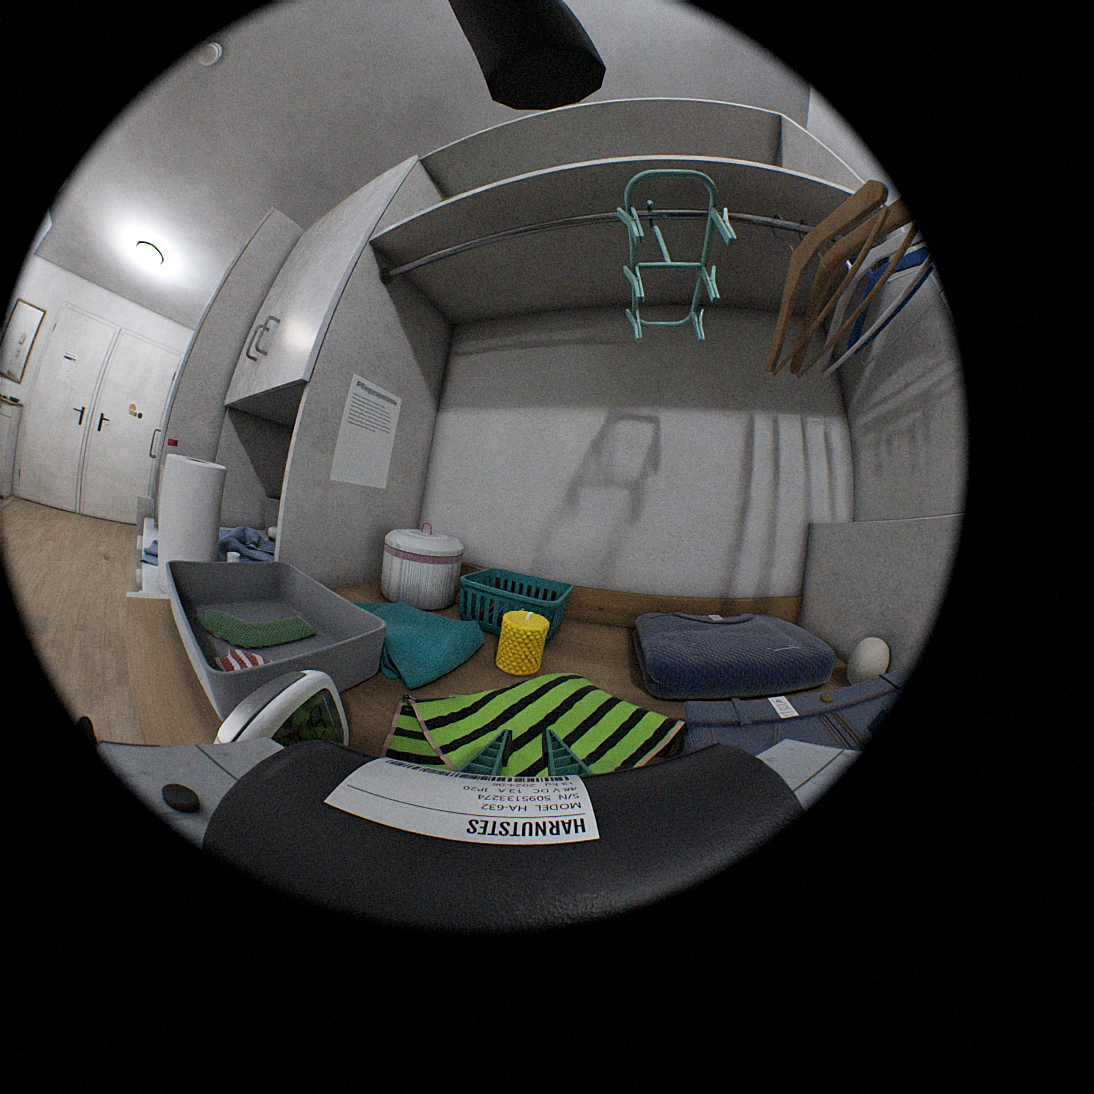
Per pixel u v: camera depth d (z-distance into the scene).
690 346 0.503
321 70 0.294
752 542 0.367
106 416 1.246
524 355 0.689
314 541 0.440
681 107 0.239
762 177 0.156
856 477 0.242
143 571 0.241
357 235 0.496
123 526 1.350
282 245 0.810
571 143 0.466
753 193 0.192
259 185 0.764
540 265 0.528
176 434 0.576
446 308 0.732
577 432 0.588
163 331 1.772
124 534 1.247
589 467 0.560
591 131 0.411
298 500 0.415
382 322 0.566
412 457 0.685
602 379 0.586
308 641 0.262
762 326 0.417
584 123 0.393
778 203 0.177
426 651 0.289
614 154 0.462
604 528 0.518
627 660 0.309
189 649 0.122
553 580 0.490
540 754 0.143
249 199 0.828
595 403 0.583
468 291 0.651
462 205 0.399
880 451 0.171
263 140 0.523
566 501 0.566
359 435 0.535
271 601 0.323
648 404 0.529
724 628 0.269
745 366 0.433
